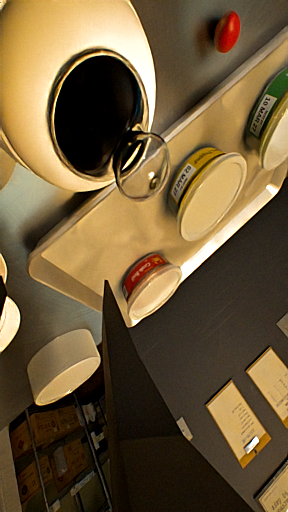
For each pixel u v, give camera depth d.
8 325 0.170
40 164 0.084
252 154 0.365
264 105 0.273
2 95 0.069
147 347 1.644
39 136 0.076
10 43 0.063
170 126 0.227
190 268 0.484
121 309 0.434
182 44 0.182
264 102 0.273
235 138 0.307
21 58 0.064
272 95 0.266
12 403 0.411
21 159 0.087
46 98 0.069
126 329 0.076
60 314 0.323
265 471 1.221
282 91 0.258
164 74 0.189
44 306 0.288
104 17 0.068
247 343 1.501
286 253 1.691
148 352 1.628
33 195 0.186
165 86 0.197
